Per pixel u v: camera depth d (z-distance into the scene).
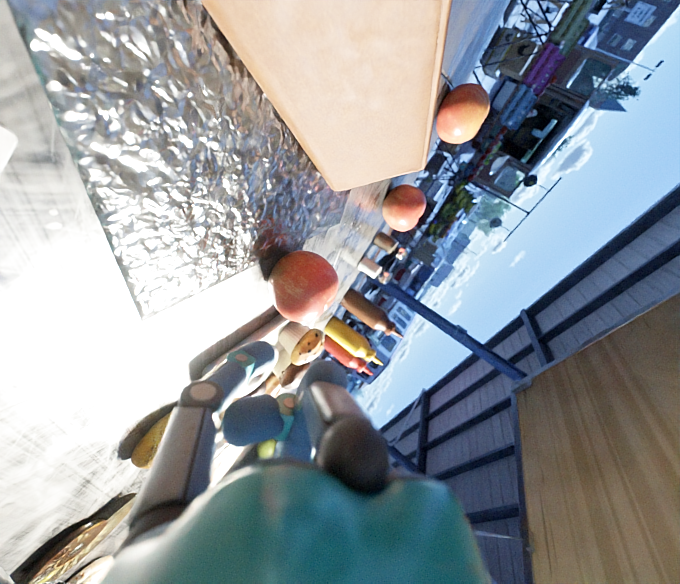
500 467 5.599
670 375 0.881
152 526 0.055
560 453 1.065
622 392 0.990
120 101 0.103
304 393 0.089
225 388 0.100
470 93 0.383
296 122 0.161
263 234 0.234
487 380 7.414
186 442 0.073
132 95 0.105
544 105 6.121
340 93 0.142
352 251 0.509
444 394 9.365
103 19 0.087
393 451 8.221
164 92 0.113
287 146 0.193
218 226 0.184
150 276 0.162
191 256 0.180
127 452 0.266
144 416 0.252
